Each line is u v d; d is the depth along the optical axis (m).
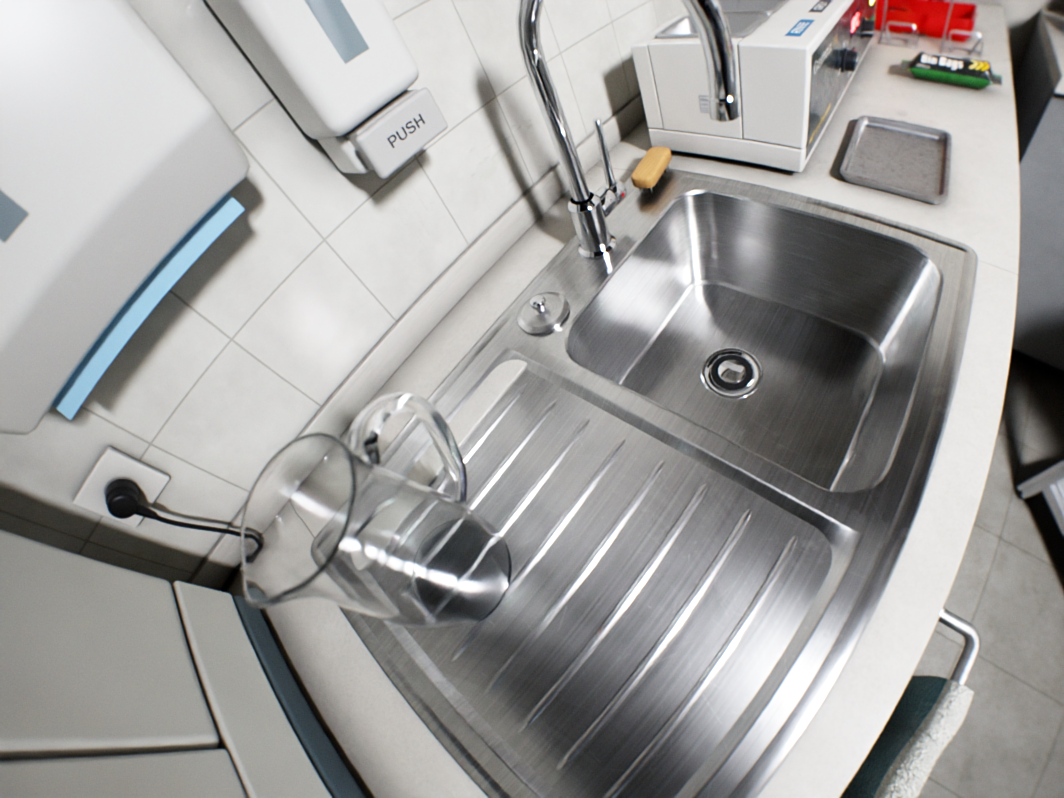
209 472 0.422
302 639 0.398
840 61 0.457
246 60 0.280
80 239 0.179
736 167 0.546
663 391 0.595
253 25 0.222
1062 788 0.425
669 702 0.268
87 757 0.142
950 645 0.701
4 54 0.109
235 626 0.360
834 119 0.535
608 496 0.377
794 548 0.293
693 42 0.425
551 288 0.536
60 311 0.190
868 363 0.494
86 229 0.179
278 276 0.402
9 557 0.192
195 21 0.233
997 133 0.400
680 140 0.571
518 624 0.342
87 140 0.159
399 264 0.506
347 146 0.339
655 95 0.530
